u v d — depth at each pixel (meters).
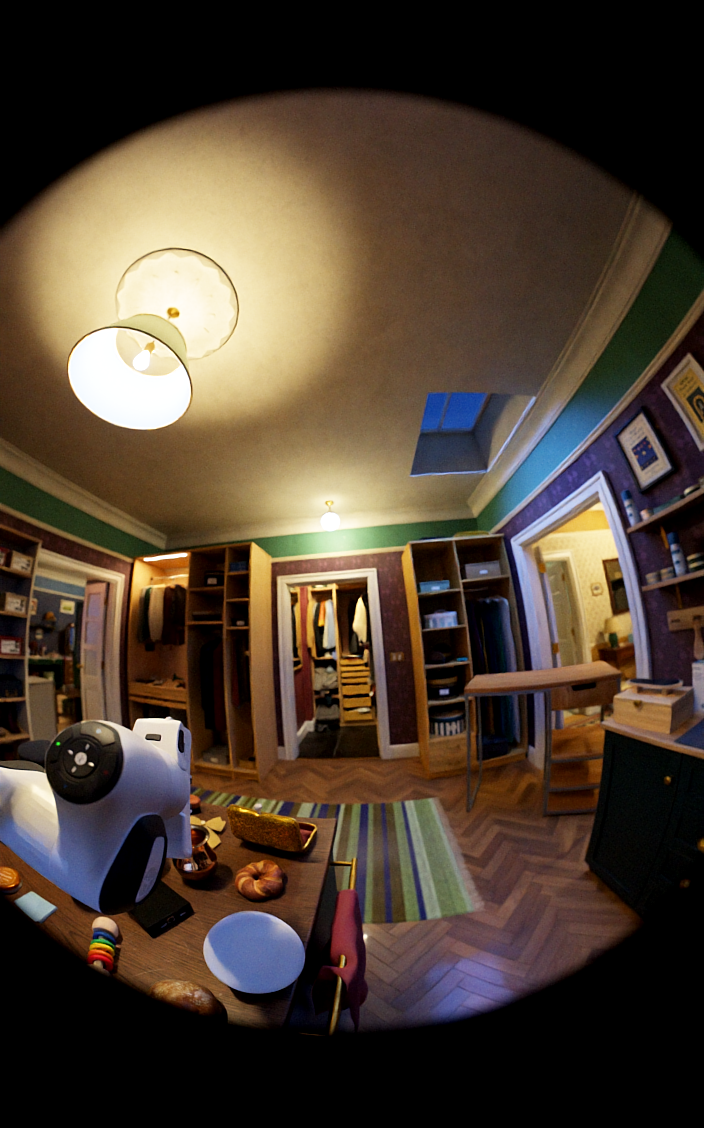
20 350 0.611
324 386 1.422
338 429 1.798
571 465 1.379
